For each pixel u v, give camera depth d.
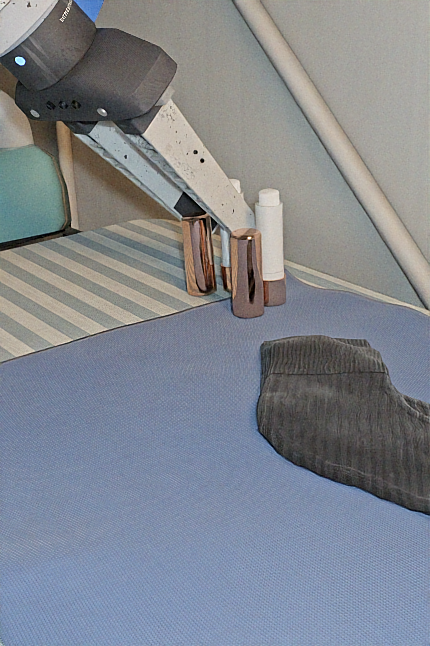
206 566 0.327
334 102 0.612
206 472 0.386
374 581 0.318
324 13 0.597
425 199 0.572
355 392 0.431
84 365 0.486
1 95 0.724
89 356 0.496
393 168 0.586
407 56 0.553
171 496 0.369
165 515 0.357
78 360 0.491
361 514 0.355
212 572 0.324
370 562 0.328
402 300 0.611
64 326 0.540
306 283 0.597
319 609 0.305
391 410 0.414
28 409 0.443
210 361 0.488
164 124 0.491
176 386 0.461
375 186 0.598
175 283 0.603
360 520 0.352
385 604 0.307
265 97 0.665
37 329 0.537
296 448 0.390
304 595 0.312
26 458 0.401
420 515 0.354
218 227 0.755
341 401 0.423
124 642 0.293
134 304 0.570
